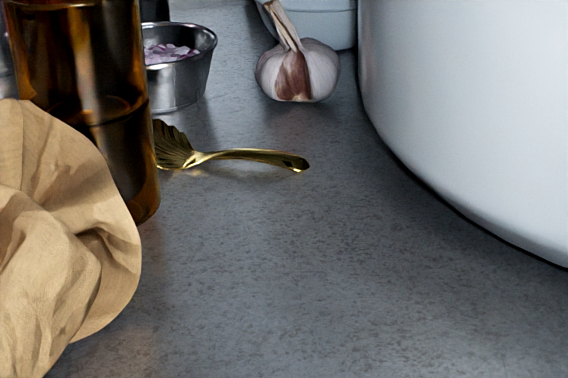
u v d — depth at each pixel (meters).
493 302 0.414
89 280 0.380
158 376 0.379
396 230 0.472
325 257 0.453
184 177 0.533
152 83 0.593
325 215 0.489
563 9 0.334
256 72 0.614
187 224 0.487
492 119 0.380
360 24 0.494
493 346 0.386
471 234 0.466
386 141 0.468
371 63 0.470
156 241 0.473
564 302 0.411
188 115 0.610
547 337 0.390
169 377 0.379
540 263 0.439
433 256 0.450
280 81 0.596
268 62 0.598
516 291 0.420
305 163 0.532
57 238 0.367
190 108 0.620
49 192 0.436
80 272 0.373
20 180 0.446
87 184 0.410
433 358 0.382
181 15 0.798
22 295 0.343
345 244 0.463
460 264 0.442
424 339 0.393
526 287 0.423
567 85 0.346
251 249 0.463
